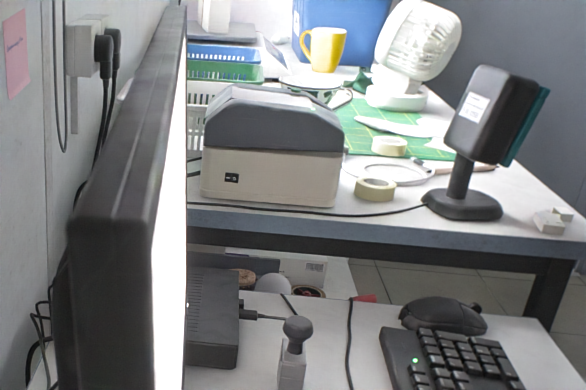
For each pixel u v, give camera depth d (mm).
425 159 1124
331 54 1766
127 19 1398
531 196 983
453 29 1329
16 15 674
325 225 875
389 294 2497
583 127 2477
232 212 885
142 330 150
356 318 847
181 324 502
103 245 142
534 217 895
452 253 899
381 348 787
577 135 2492
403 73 1401
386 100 1416
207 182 911
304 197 901
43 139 825
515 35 2373
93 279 146
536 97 821
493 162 849
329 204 902
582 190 2575
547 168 2558
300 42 1837
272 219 881
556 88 2431
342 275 2089
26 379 800
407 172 1063
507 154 848
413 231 862
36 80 770
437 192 923
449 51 1366
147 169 169
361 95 1569
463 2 2350
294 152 888
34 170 797
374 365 756
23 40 705
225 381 718
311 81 1298
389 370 732
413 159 1102
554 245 845
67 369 256
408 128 1265
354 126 1297
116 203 149
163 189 229
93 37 890
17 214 745
